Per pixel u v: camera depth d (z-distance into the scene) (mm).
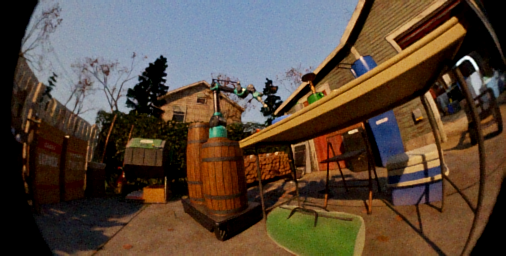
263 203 717
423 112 940
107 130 1360
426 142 855
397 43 1302
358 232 236
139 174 1151
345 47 2261
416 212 222
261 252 420
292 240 364
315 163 2791
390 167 497
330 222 328
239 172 861
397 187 421
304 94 3368
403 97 403
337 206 759
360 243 225
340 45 2195
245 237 577
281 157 2787
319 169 2680
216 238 553
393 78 183
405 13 889
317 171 2709
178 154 2079
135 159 1110
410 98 381
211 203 704
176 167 2018
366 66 432
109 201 606
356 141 1603
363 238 249
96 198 498
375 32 1570
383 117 1252
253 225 739
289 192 1523
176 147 2130
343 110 455
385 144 1202
